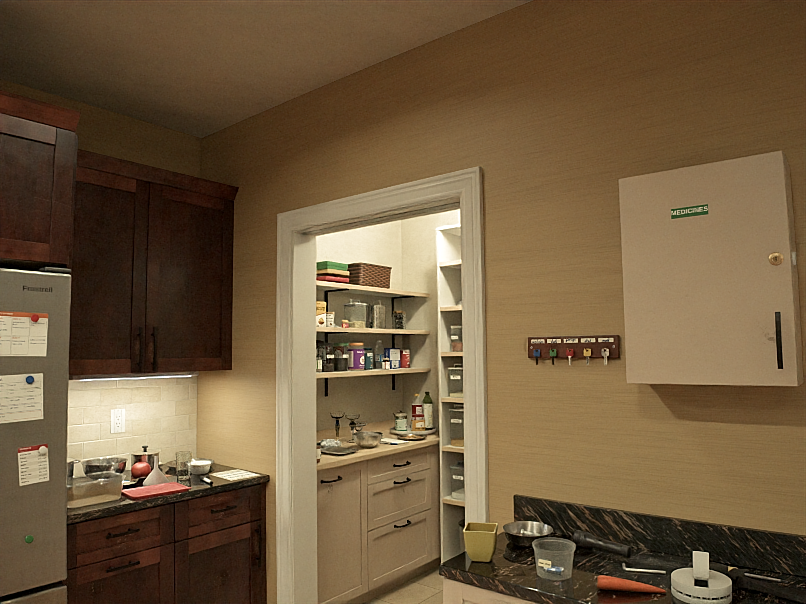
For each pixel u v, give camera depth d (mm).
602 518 1708
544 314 1886
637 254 1533
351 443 3710
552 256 1879
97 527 2101
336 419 3752
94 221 2440
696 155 1615
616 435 1718
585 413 1782
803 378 1424
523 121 1970
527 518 1861
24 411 1794
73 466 2415
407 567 3581
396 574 3496
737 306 1374
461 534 3751
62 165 1972
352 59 2381
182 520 2373
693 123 1623
